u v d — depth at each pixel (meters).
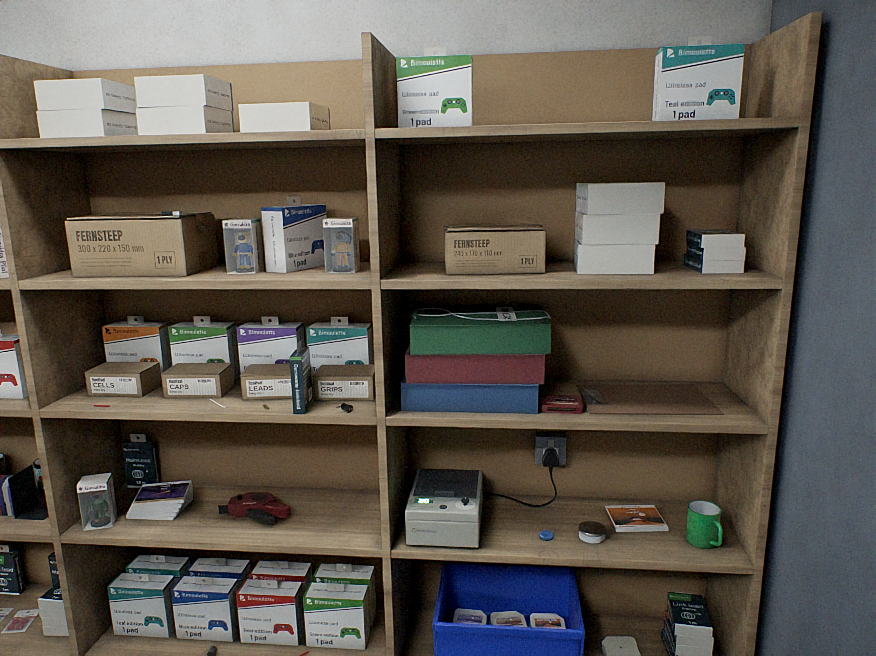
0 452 2.175
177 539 1.792
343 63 1.777
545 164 1.779
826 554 1.347
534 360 1.613
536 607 2.055
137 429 2.100
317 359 1.895
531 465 1.981
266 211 1.693
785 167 1.450
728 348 1.816
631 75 1.705
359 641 1.927
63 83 1.620
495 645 1.779
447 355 1.623
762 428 1.538
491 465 1.995
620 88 1.715
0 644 1.985
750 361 1.651
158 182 1.908
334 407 1.713
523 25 1.717
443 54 1.567
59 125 1.646
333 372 1.774
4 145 1.583
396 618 1.819
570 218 1.804
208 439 2.080
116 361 1.967
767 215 1.549
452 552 1.705
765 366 1.555
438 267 1.752
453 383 1.642
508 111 1.759
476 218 1.832
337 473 2.058
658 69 1.519
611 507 1.895
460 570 2.054
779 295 1.477
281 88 1.809
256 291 1.951
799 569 1.470
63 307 1.831
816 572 1.389
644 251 1.557
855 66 1.247
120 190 1.926
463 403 1.653
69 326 1.856
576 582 1.947
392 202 1.712
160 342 1.939
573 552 1.694
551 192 1.794
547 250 1.831
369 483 2.053
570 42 1.714
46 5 1.840
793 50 1.413
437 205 1.835
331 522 1.865
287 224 1.690
